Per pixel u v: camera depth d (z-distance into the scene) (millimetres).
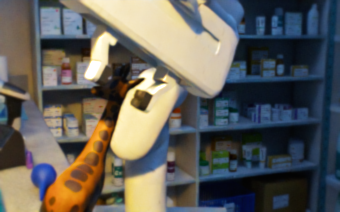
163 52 424
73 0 370
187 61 443
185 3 426
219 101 2532
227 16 482
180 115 2502
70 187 373
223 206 2625
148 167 986
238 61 2727
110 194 2664
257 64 2780
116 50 2549
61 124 2280
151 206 993
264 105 2625
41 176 904
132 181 990
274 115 2676
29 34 2394
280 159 2726
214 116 2548
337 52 2639
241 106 2878
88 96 2481
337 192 2700
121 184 2394
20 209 820
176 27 429
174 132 2426
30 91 2439
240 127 2561
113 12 388
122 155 910
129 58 2581
